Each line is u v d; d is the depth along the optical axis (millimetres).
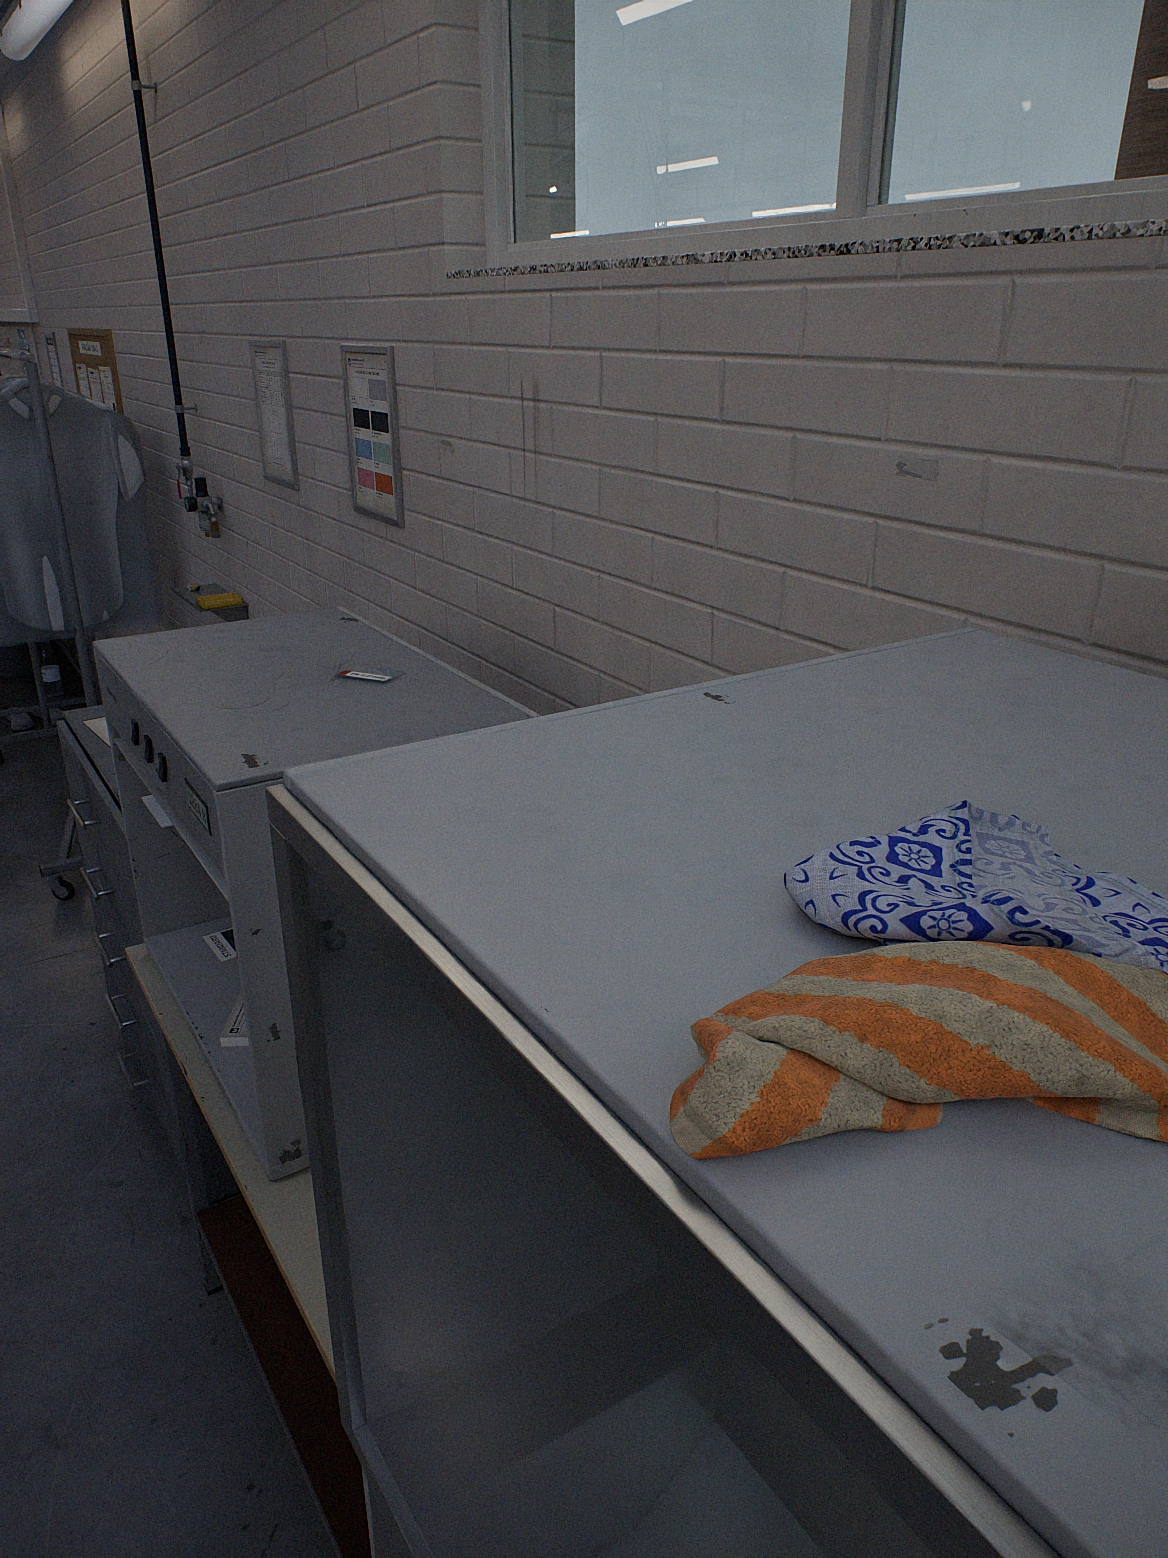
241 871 1294
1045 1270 314
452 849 563
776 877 533
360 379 2201
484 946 476
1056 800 615
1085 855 553
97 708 2786
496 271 1699
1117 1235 326
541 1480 860
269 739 1370
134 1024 2680
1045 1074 362
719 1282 331
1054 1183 345
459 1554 835
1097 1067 361
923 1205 337
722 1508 921
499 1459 837
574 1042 413
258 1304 2003
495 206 1800
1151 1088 361
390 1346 851
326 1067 714
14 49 3554
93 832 2574
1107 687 799
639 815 600
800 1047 373
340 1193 753
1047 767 660
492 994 457
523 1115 846
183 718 1443
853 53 1159
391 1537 850
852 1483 808
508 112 1750
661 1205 351
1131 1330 295
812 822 590
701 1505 931
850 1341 302
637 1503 941
